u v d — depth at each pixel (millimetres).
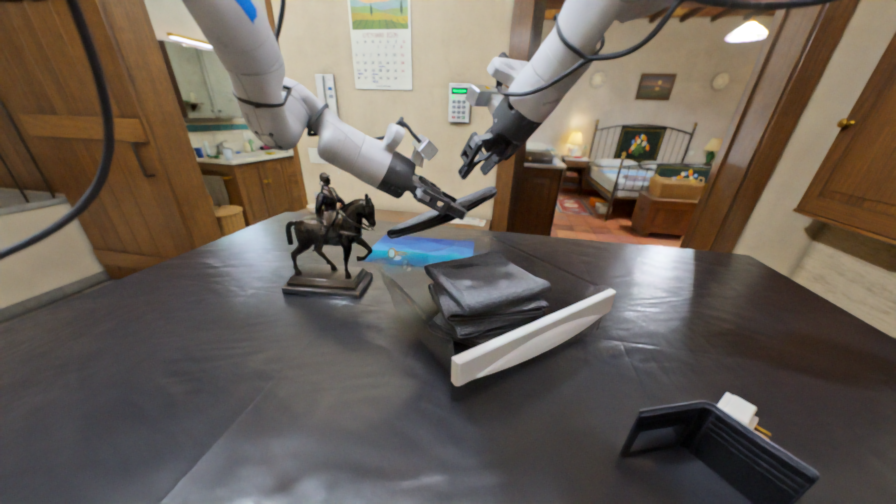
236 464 393
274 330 636
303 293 761
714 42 4882
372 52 1434
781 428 466
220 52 336
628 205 5455
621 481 389
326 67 1509
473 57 1366
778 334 679
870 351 637
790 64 1180
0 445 404
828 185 1167
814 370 581
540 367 565
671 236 4006
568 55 379
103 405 464
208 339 605
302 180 1813
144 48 1814
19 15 1676
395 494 368
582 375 551
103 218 2241
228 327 640
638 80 5294
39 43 1726
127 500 353
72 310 675
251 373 530
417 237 1150
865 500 378
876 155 1020
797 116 1216
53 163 2104
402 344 610
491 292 570
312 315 687
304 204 1883
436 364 564
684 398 511
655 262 1014
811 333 687
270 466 392
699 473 401
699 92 5196
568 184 6048
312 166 1759
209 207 2332
